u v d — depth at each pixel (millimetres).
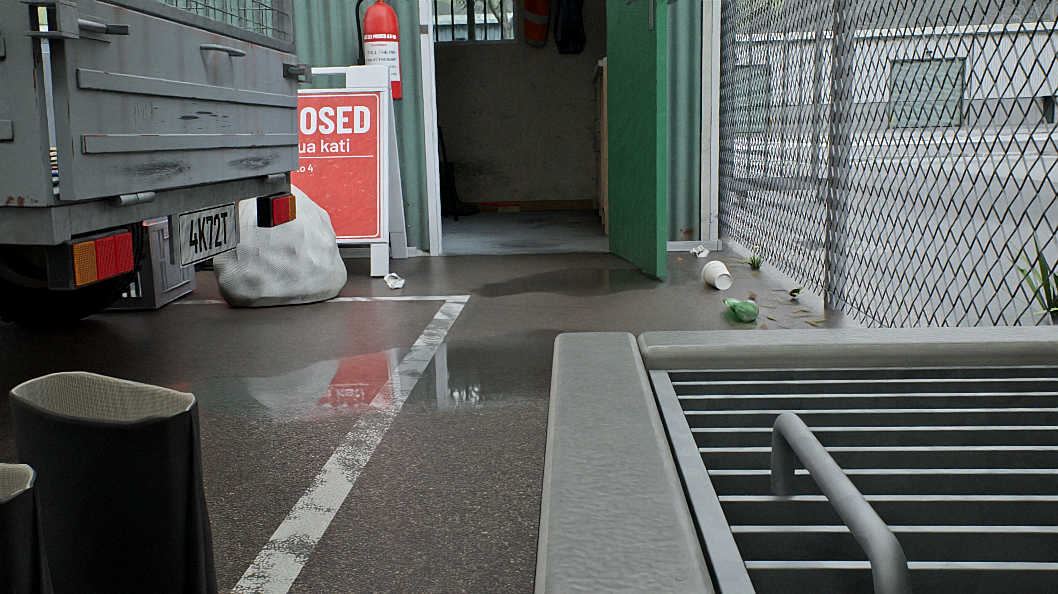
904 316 2675
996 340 624
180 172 1846
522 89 6520
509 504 1396
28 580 533
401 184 4258
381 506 1402
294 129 2591
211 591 706
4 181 1432
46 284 2848
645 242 3564
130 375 2236
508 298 3136
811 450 351
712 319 2703
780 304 2903
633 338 667
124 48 1605
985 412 520
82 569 665
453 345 2458
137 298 3072
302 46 4165
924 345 623
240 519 1370
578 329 2615
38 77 1410
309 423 1820
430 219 4265
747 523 405
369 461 1597
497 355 2334
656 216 3393
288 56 2519
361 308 3025
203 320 2894
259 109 2298
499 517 1350
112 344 2585
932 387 582
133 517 657
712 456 466
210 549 703
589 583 304
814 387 586
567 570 313
